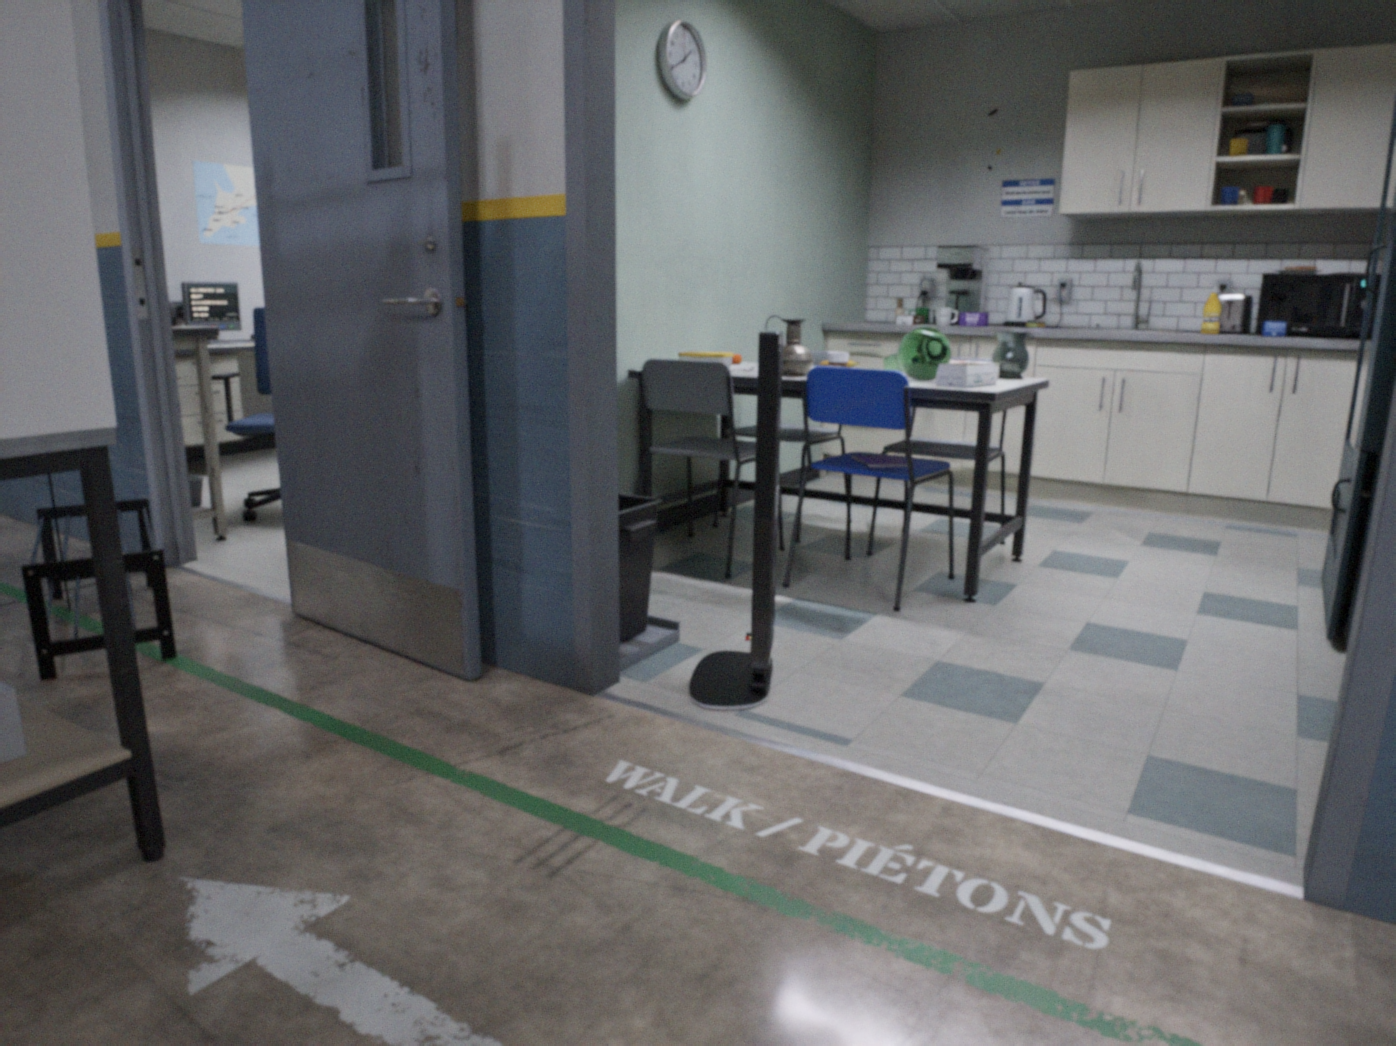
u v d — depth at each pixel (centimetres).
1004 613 310.5
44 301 136.7
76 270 140.0
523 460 238.5
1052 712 234.0
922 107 534.3
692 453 354.0
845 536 412.5
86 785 152.8
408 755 207.5
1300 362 409.7
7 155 129.5
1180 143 439.5
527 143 219.0
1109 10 472.6
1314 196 414.4
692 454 354.1
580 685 242.6
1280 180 444.5
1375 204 402.4
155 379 337.0
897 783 197.9
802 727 224.5
